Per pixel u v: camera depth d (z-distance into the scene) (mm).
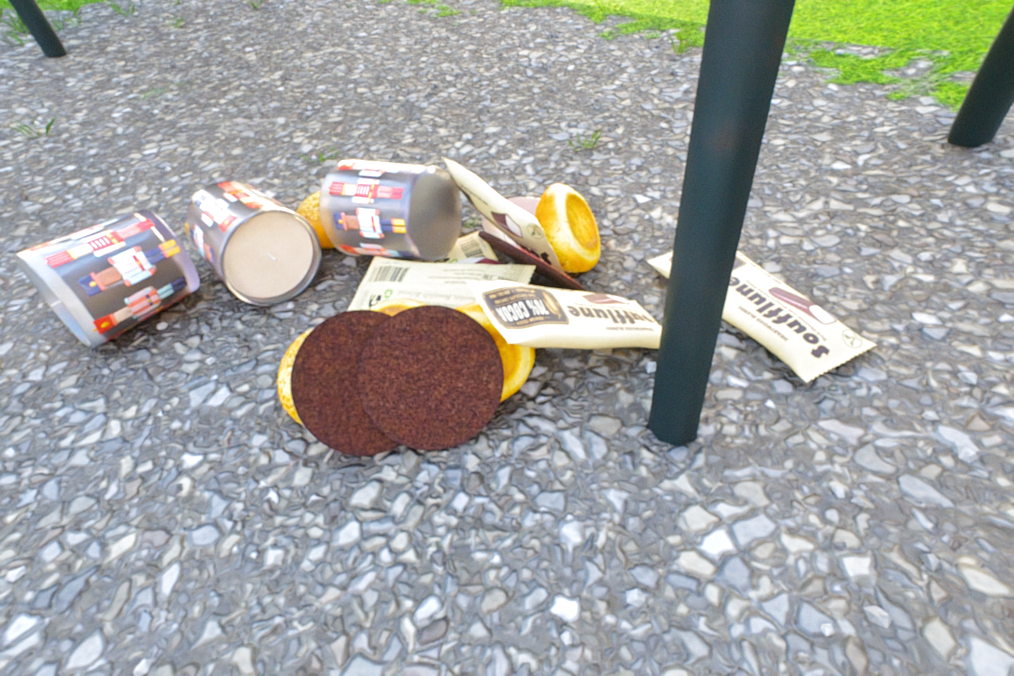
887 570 325
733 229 292
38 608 362
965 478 358
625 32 938
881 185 575
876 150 619
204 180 729
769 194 585
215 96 920
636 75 820
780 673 295
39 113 920
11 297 590
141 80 995
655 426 393
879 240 518
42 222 689
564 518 363
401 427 403
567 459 392
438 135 756
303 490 397
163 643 337
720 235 291
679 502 363
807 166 613
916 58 751
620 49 892
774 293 457
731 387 421
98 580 369
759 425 397
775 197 581
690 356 342
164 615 348
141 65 1047
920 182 571
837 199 567
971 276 476
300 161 741
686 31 912
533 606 328
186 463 424
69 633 349
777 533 344
